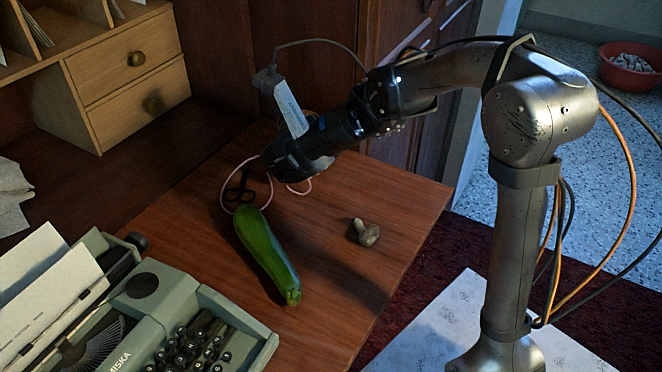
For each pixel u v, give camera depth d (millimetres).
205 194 857
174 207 832
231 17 891
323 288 712
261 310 683
